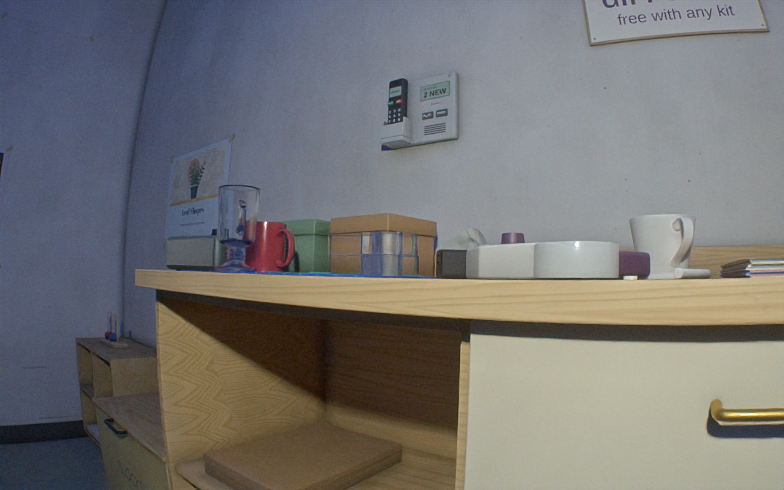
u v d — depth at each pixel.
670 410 0.327
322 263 0.981
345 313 0.546
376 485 0.833
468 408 0.431
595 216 0.876
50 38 1.613
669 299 0.312
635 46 0.837
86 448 1.645
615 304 0.336
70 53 1.733
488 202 1.006
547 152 0.939
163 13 2.183
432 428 1.029
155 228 1.872
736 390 0.297
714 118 0.745
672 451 0.321
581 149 0.898
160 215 1.851
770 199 0.678
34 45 1.539
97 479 1.383
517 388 0.405
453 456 0.993
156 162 1.929
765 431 0.277
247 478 0.723
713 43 0.740
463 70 1.062
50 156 1.707
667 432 0.326
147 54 2.148
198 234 1.638
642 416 0.340
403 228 0.889
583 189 0.892
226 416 0.939
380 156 1.178
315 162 1.307
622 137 0.851
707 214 0.750
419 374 1.059
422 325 0.488
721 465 0.294
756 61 0.688
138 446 1.059
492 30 1.025
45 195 1.694
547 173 0.937
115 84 1.997
